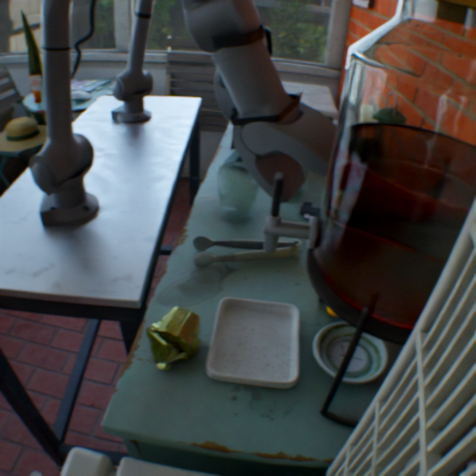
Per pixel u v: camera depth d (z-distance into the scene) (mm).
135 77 1022
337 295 359
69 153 616
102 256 602
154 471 363
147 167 858
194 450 382
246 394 429
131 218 692
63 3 470
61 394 1272
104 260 595
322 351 471
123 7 2001
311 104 1684
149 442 387
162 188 785
